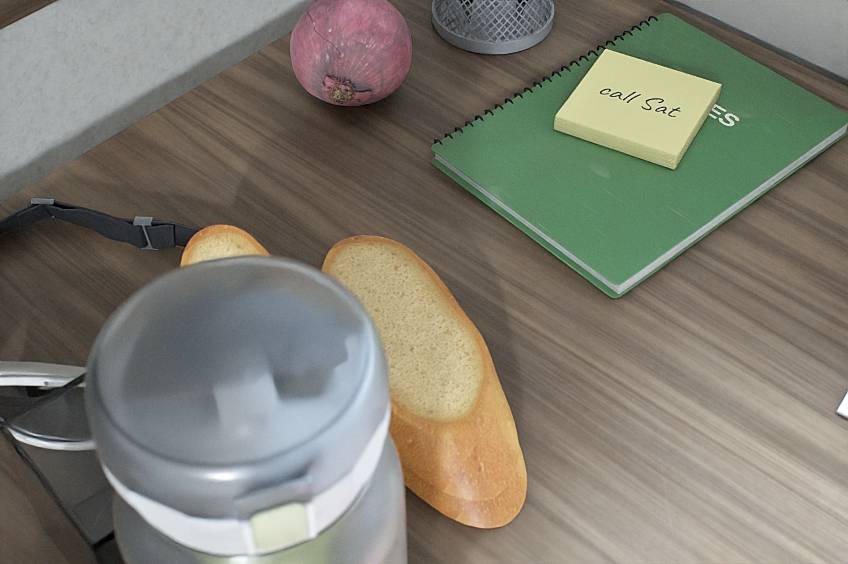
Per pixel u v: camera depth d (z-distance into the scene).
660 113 0.708
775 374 0.602
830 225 0.675
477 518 0.542
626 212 0.667
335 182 0.703
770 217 0.680
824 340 0.617
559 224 0.660
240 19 0.927
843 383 0.598
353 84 0.705
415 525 0.544
